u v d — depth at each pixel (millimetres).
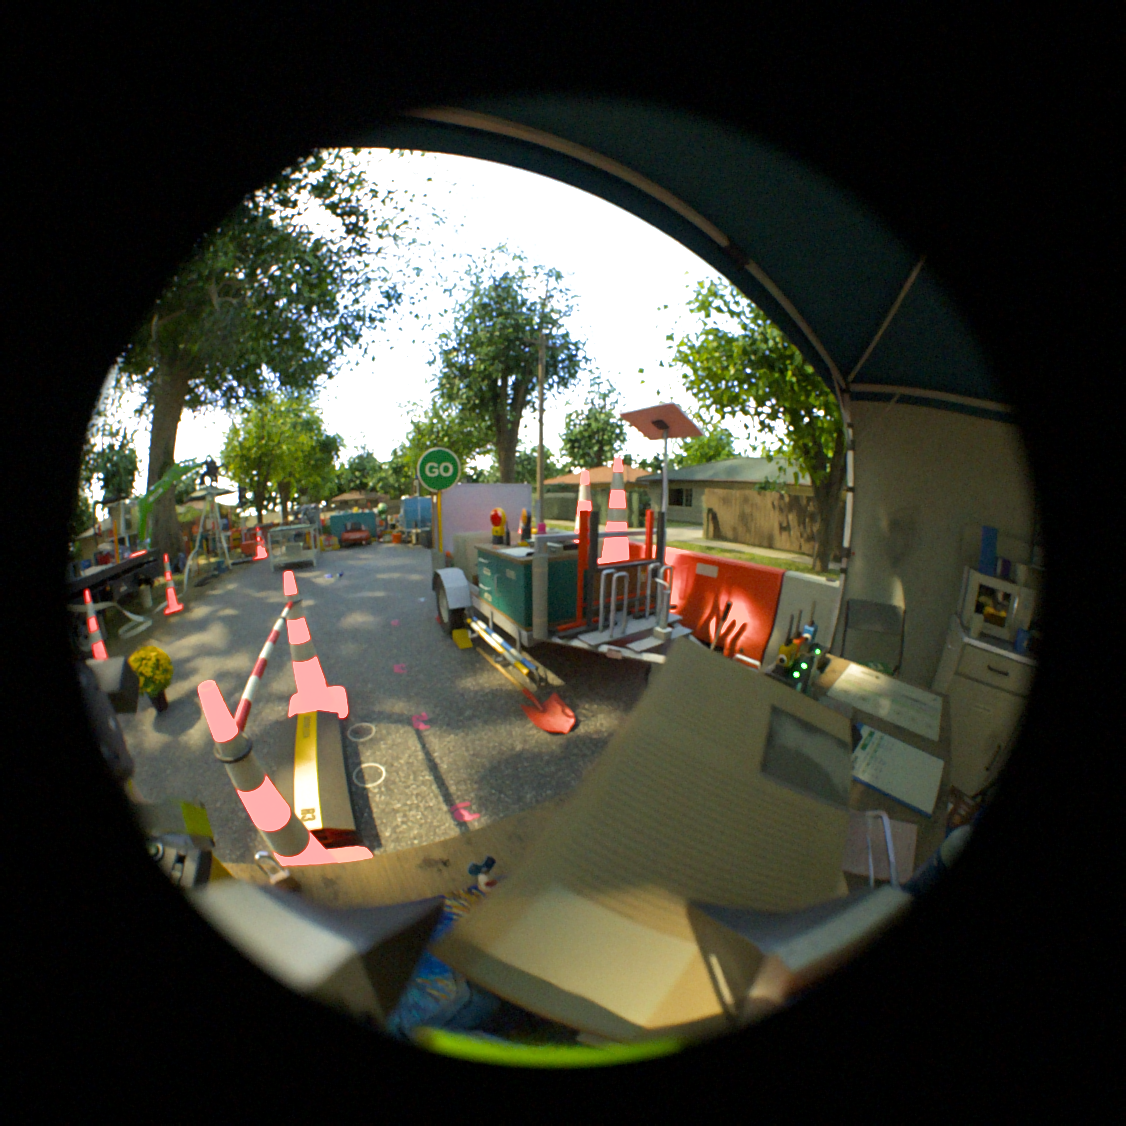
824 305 840
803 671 783
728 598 2681
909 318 611
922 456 1069
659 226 511
